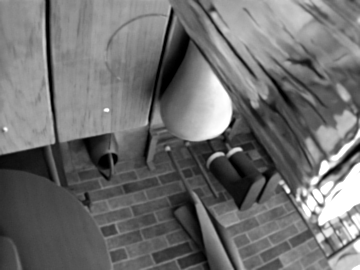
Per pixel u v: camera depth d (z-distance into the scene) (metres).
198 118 0.284
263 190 1.717
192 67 0.276
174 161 1.829
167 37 0.280
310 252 1.762
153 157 2.029
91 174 1.855
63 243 0.371
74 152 1.702
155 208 1.793
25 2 0.194
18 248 0.350
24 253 0.348
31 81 0.249
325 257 1.837
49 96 0.272
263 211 1.911
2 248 0.324
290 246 1.773
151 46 0.277
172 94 0.291
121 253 1.574
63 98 0.279
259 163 2.165
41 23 0.213
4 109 0.256
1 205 0.382
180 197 1.873
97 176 1.855
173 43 0.285
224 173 1.823
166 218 1.764
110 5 0.228
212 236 1.595
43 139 0.306
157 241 1.661
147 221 1.729
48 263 0.348
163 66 0.302
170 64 0.303
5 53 0.217
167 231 1.712
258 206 1.930
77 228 0.389
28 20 0.206
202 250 1.628
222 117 0.293
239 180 1.714
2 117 0.261
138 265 1.548
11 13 0.195
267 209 1.926
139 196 1.825
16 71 0.234
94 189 1.794
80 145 1.680
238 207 1.728
